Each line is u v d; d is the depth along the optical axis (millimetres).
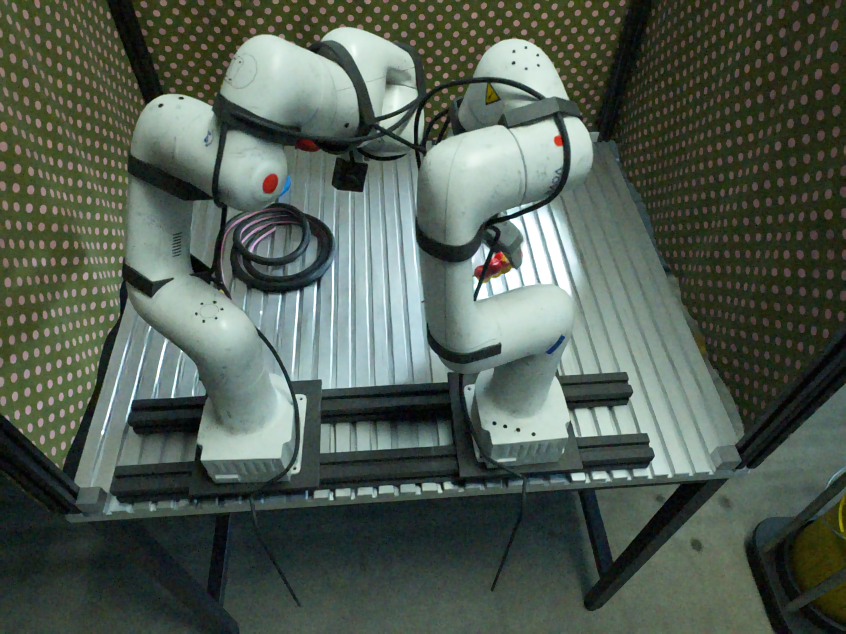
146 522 1773
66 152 939
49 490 792
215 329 659
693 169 1057
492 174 541
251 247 1177
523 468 862
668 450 934
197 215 1265
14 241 802
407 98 737
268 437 804
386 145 747
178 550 1725
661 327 1084
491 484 896
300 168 1348
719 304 1014
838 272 744
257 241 1192
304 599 1650
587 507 1598
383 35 1222
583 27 1246
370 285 1152
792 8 795
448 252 571
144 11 1152
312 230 1213
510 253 916
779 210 850
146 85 1232
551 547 1747
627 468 909
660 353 1049
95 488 854
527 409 816
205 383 724
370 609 1637
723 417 972
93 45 1048
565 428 819
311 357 1032
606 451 887
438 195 546
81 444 1924
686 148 1089
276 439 802
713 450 921
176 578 1168
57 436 889
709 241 1026
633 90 1308
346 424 954
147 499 866
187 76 1265
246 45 550
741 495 1853
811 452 1946
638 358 1041
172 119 589
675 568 1716
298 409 828
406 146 754
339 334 1063
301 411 908
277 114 557
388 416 952
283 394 845
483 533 1769
